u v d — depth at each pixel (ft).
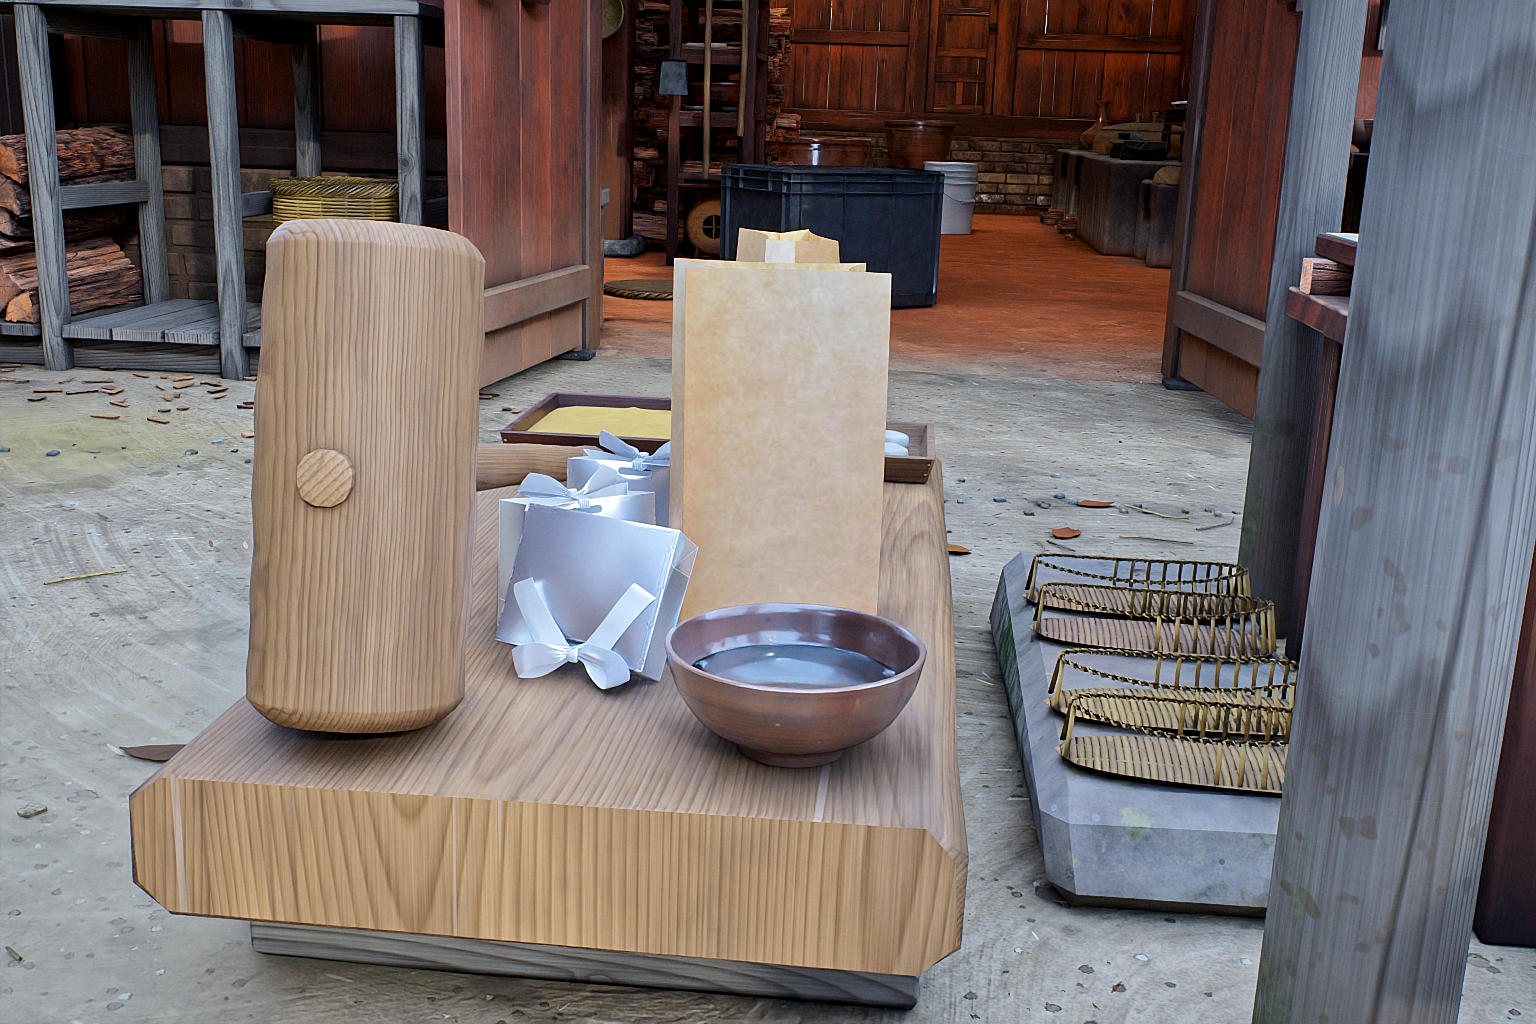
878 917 2.854
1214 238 10.770
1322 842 2.231
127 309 11.838
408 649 2.927
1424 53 1.963
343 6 9.869
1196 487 8.390
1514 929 3.696
